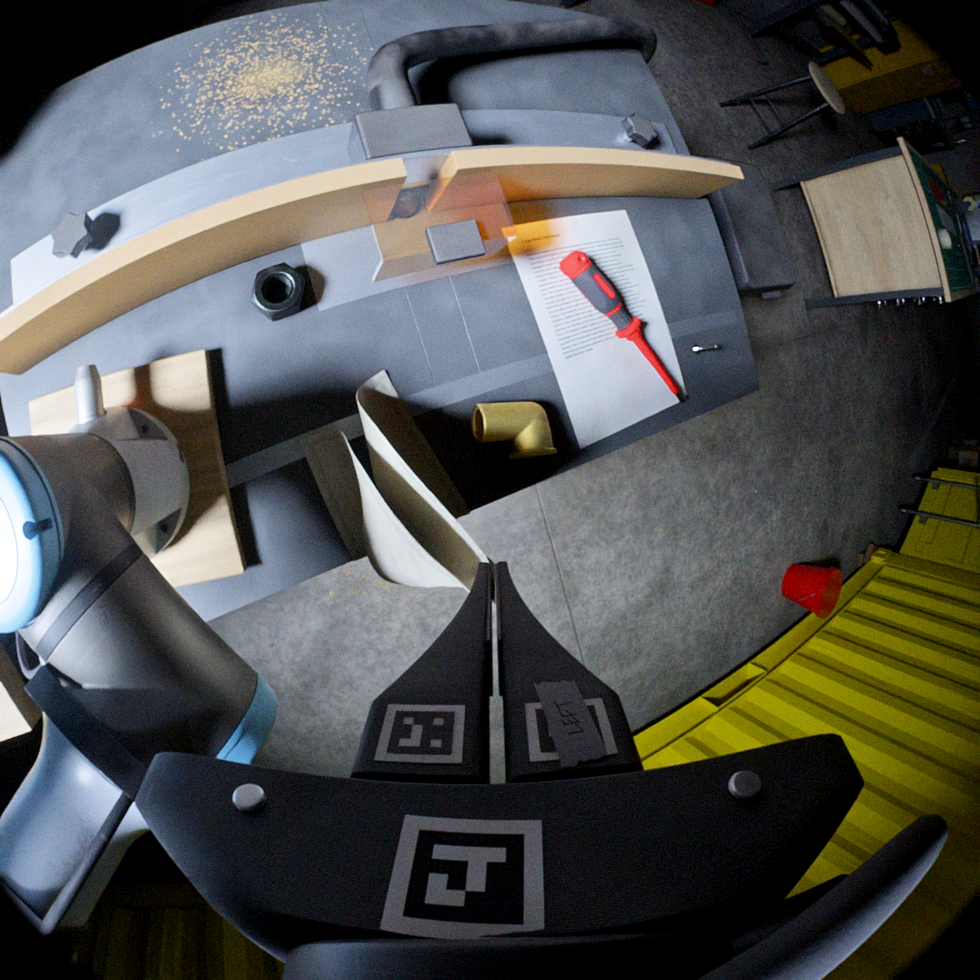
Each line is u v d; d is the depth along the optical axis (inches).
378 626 52.62
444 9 12.59
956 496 93.73
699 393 20.59
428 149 11.09
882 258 56.99
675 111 58.96
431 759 2.94
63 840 3.54
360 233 13.80
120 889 34.80
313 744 51.13
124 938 25.70
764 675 73.22
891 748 43.32
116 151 9.20
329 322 13.99
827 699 61.38
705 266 19.89
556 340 17.23
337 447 14.46
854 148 90.33
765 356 73.14
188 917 34.20
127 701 5.69
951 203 54.66
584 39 14.13
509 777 2.88
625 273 18.05
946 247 43.57
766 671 73.42
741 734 60.55
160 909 33.08
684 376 20.07
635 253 18.12
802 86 76.55
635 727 73.03
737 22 62.26
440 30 10.94
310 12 10.49
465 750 3.05
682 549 69.98
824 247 67.26
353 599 51.03
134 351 11.43
